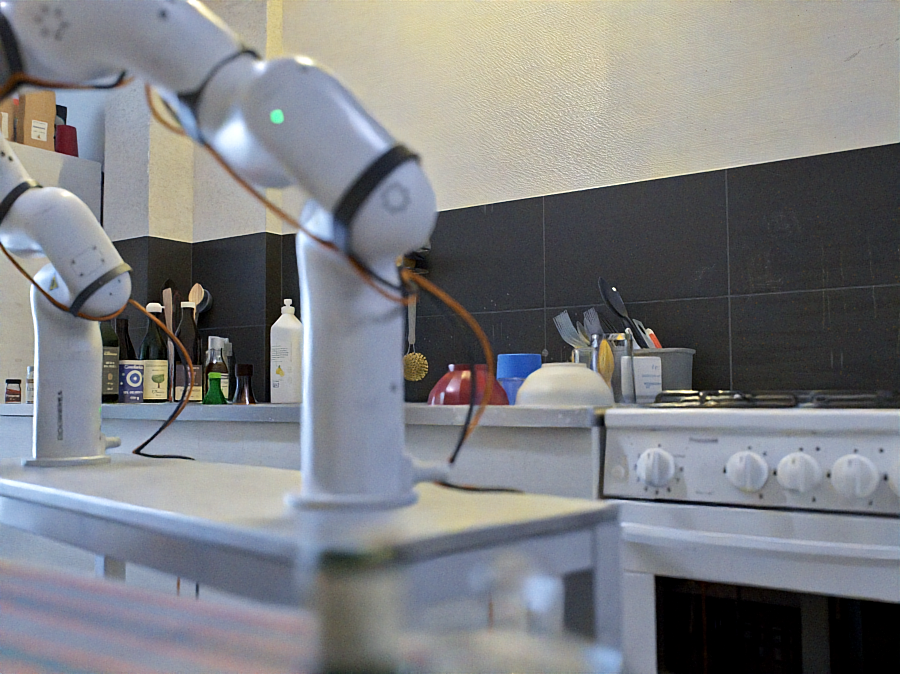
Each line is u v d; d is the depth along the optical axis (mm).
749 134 1733
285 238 2429
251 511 782
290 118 723
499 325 2026
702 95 1790
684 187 1792
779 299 1676
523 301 1993
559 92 1977
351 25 2341
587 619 793
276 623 438
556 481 1295
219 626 433
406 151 759
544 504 819
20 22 736
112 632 424
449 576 670
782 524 1123
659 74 1844
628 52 1886
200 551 728
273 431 1628
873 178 1593
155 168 2479
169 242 2496
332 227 755
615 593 806
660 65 1844
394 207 752
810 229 1650
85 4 729
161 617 452
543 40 2006
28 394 2174
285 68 729
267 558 658
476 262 2069
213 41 777
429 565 657
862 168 1604
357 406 804
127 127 2528
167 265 2487
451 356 2097
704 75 1790
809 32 1677
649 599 1218
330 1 2388
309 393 822
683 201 1792
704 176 1770
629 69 1883
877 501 1065
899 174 1569
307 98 728
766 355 1685
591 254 1903
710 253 1755
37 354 1339
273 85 722
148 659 380
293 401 2264
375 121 760
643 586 1224
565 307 1933
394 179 754
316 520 724
